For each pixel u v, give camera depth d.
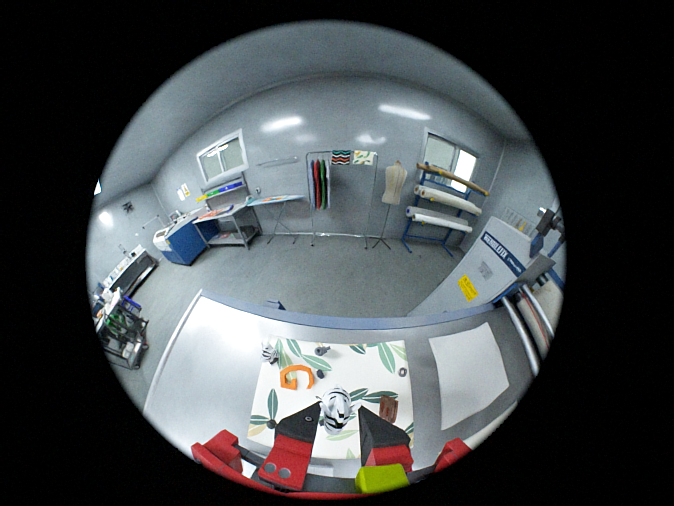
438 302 0.677
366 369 0.226
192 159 1.265
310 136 1.269
